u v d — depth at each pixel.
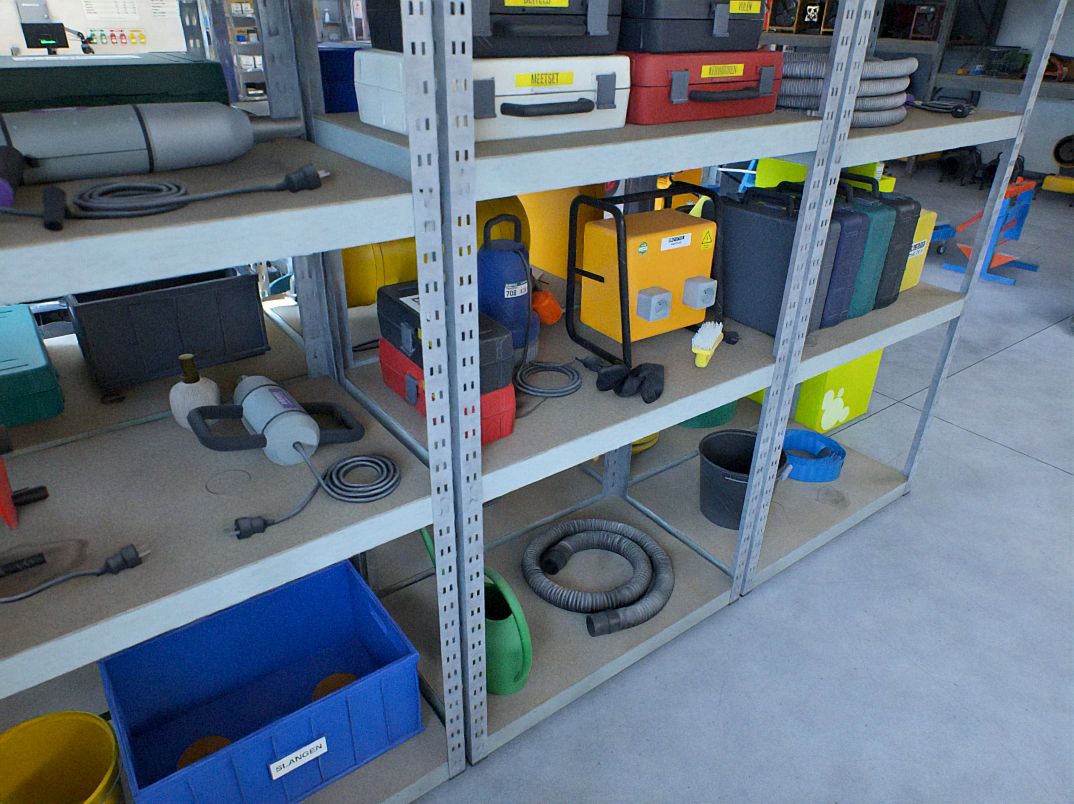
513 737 1.882
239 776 1.513
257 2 1.404
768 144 1.551
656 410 1.689
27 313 1.803
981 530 2.681
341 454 1.492
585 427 1.606
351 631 2.057
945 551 2.573
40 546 1.227
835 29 1.589
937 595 2.378
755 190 2.100
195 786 1.453
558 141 1.302
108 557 1.168
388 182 1.167
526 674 1.859
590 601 2.152
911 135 1.869
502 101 1.266
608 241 1.806
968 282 2.485
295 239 1.028
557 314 1.950
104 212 0.943
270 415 1.420
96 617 1.090
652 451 2.981
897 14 8.022
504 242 1.806
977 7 7.742
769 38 9.133
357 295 1.948
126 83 1.492
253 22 9.912
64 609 1.103
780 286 2.064
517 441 1.549
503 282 1.769
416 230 1.132
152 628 1.138
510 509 2.623
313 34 1.486
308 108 1.512
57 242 0.863
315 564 1.278
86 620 1.085
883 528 2.680
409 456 1.491
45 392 1.565
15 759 1.533
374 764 1.739
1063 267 5.477
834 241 2.014
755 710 1.976
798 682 2.061
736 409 3.306
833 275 2.091
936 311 2.376
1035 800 1.765
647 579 2.243
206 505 1.335
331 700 1.571
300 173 1.083
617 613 2.099
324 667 1.968
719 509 2.521
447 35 1.038
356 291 1.934
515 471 1.487
